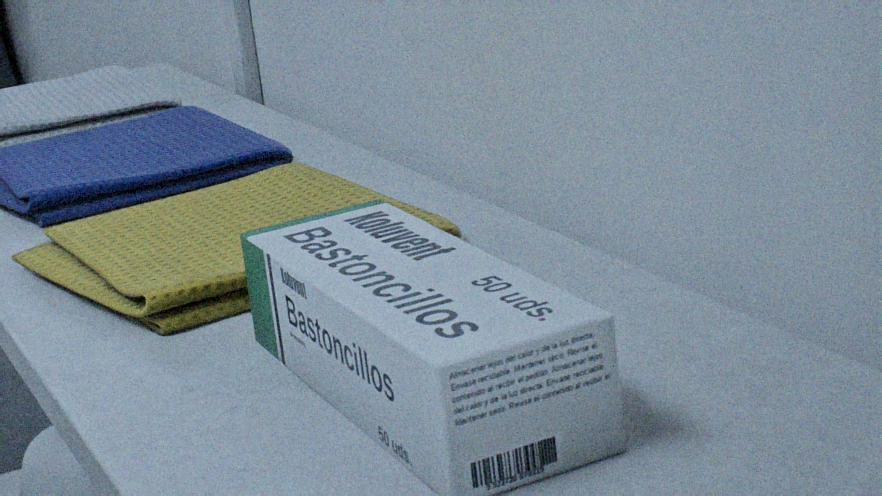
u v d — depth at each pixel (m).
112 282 0.667
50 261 0.720
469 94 0.780
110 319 0.658
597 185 0.681
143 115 1.035
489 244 0.689
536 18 0.702
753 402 0.499
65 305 0.684
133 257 0.699
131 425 0.546
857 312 0.536
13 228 0.819
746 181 0.580
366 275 0.530
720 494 0.443
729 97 0.579
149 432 0.538
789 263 0.565
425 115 0.834
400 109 0.864
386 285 0.518
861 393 0.495
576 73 0.679
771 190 0.567
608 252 0.684
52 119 1.012
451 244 0.551
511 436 0.458
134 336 0.634
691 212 0.618
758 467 0.456
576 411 0.466
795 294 0.566
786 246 0.565
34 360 0.622
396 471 0.484
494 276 0.512
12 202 0.836
